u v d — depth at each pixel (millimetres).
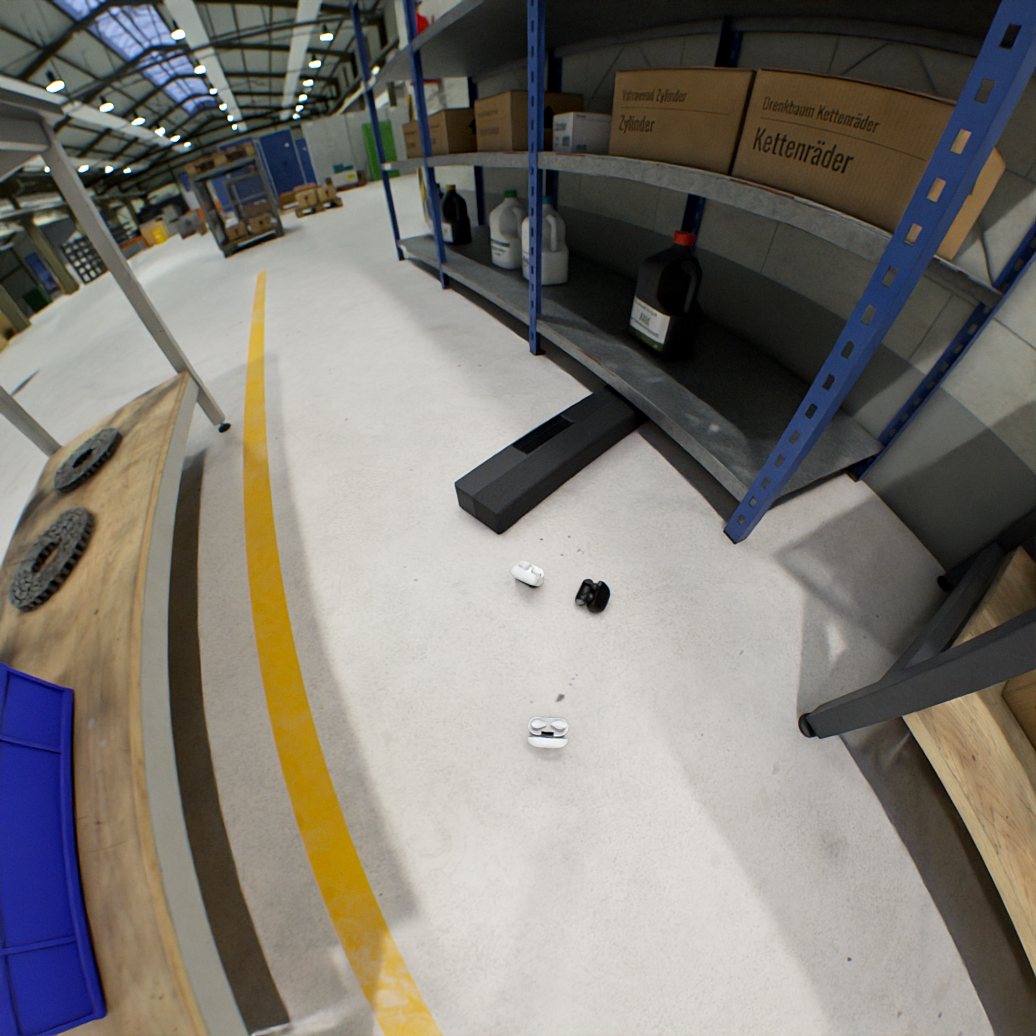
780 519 733
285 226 3466
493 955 410
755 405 735
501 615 626
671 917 428
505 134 667
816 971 375
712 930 417
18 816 193
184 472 837
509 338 1083
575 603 636
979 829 276
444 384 948
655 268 665
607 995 384
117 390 1221
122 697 324
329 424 882
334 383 986
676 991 382
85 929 203
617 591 647
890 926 388
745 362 837
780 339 815
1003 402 420
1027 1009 262
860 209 273
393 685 573
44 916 173
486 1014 374
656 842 474
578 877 456
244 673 578
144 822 274
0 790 185
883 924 391
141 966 206
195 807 474
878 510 766
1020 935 219
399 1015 368
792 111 239
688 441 679
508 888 450
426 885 449
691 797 499
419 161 901
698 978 388
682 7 288
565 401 902
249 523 731
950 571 629
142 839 262
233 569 676
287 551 692
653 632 613
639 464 793
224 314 1523
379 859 462
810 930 403
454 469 783
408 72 767
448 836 479
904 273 226
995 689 344
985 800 284
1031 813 268
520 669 586
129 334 1748
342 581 658
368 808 492
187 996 207
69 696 308
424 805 497
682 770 517
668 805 496
